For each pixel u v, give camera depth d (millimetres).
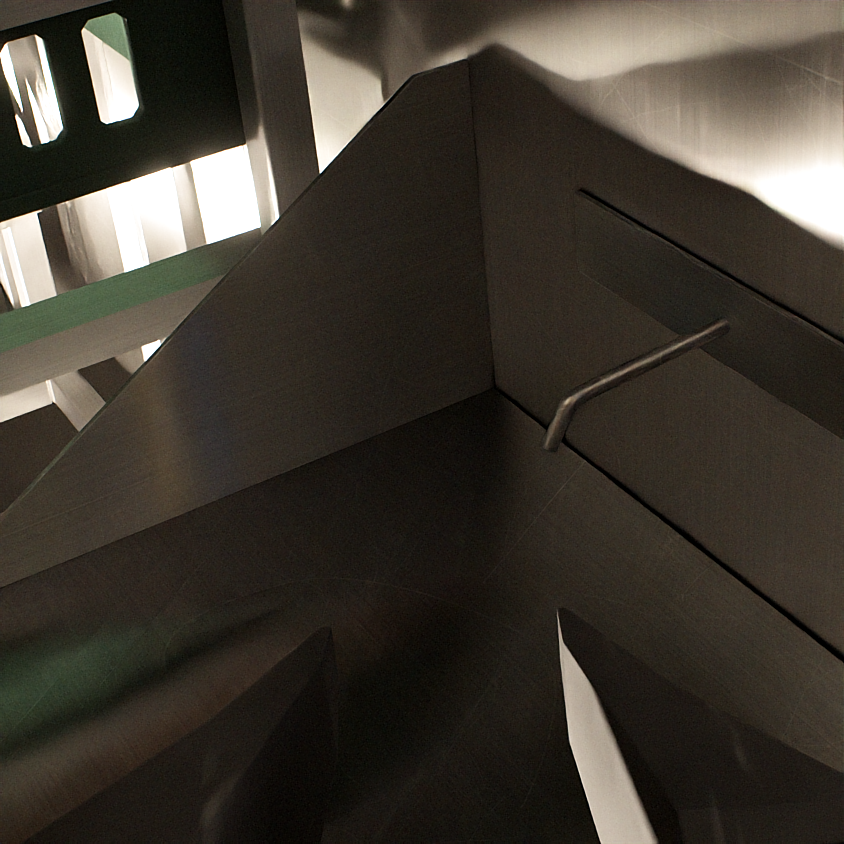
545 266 682
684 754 187
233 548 680
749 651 602
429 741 579
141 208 1156
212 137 760
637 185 600
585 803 548
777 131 520
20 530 665
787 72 506
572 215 648
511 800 552
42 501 664
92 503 677
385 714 592
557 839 537
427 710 591
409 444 731
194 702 606
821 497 571
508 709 588
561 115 628
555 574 648
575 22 597
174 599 656
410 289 712
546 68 626
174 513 701
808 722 570
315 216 670
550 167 649
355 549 672
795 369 551
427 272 713
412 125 675
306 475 719
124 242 1053
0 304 1460
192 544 685
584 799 550
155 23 721
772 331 555
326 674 236
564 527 672
